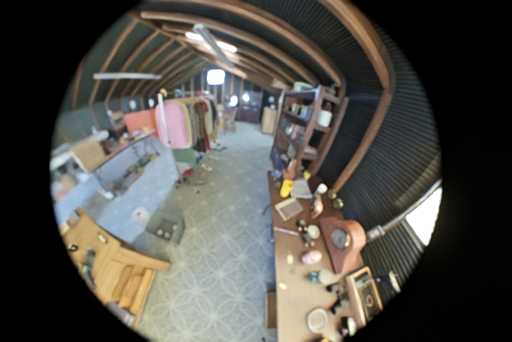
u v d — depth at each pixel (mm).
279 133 2577
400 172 308
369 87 467
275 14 414
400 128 290
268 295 644
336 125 874
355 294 198
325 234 570
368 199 551
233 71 4080
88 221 251
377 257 311
